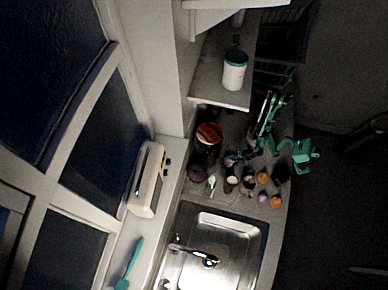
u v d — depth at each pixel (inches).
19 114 11.79
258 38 54.06
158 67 21.67
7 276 12.85
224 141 46.86
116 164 28.15
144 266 30.72
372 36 47.71
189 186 45.53
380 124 59.86
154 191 27.96
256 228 40.90
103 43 17.09
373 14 44.88
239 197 42.79
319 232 67.48
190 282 46.24
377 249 61.94
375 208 65.47
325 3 44.32
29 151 13.68
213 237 48.04
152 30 16.93
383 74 53.81
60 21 11.97
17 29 9.71
